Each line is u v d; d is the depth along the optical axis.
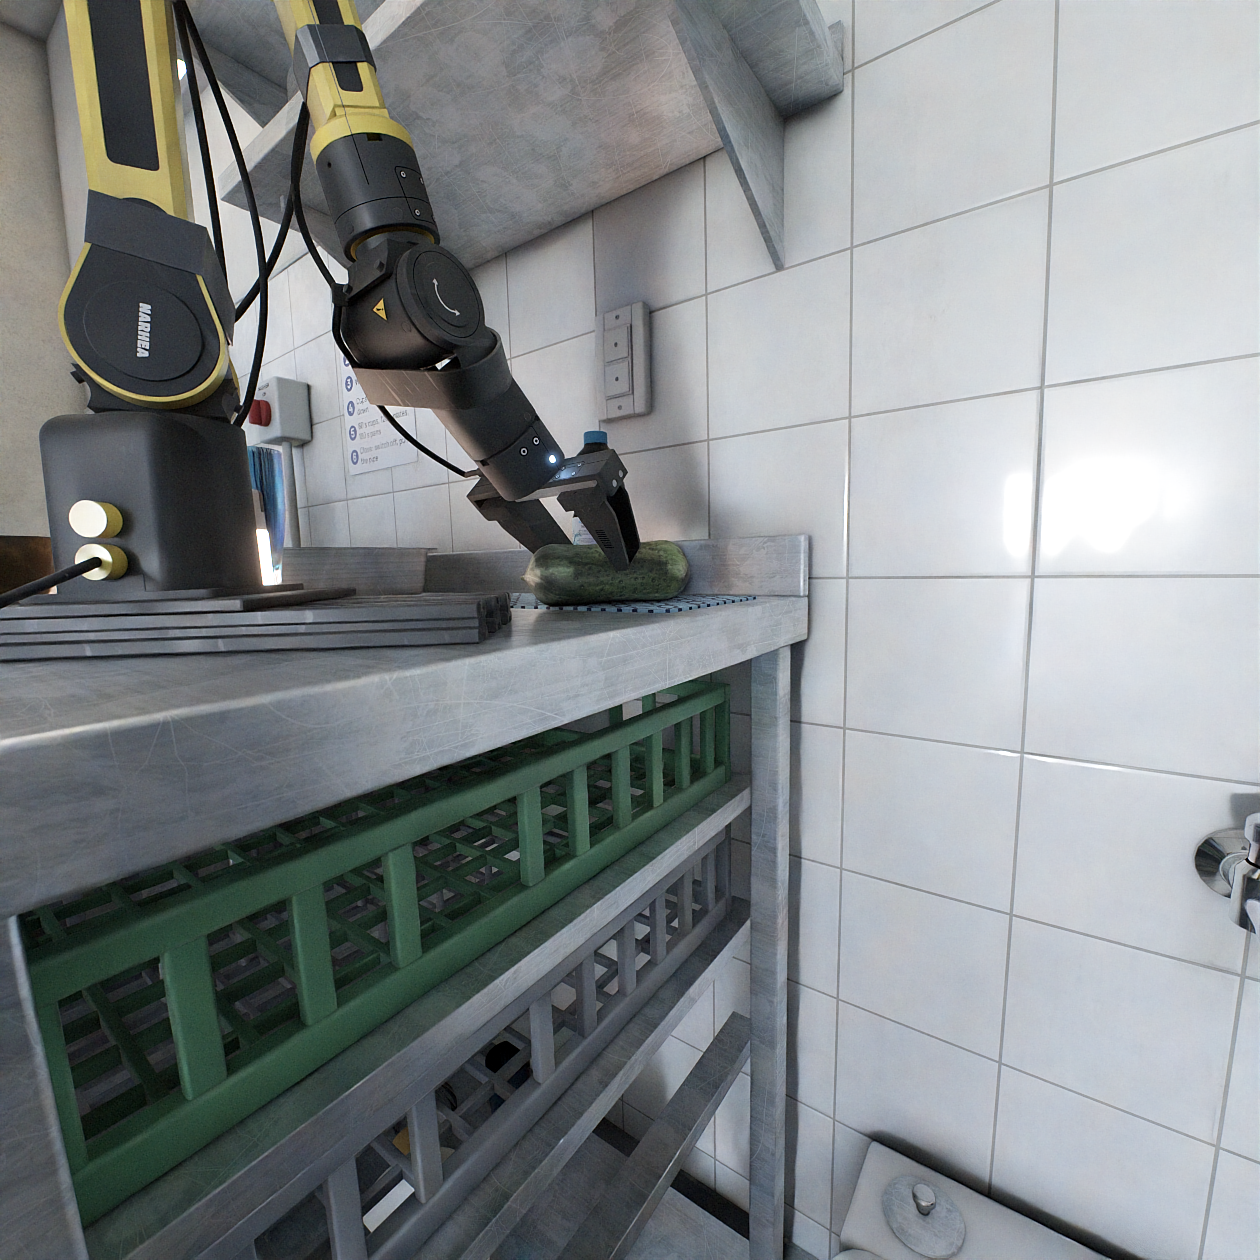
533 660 0.271
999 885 0.516
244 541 0.313
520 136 0.557
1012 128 0.446
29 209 1.858
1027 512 0.472
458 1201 0.323
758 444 0.598
